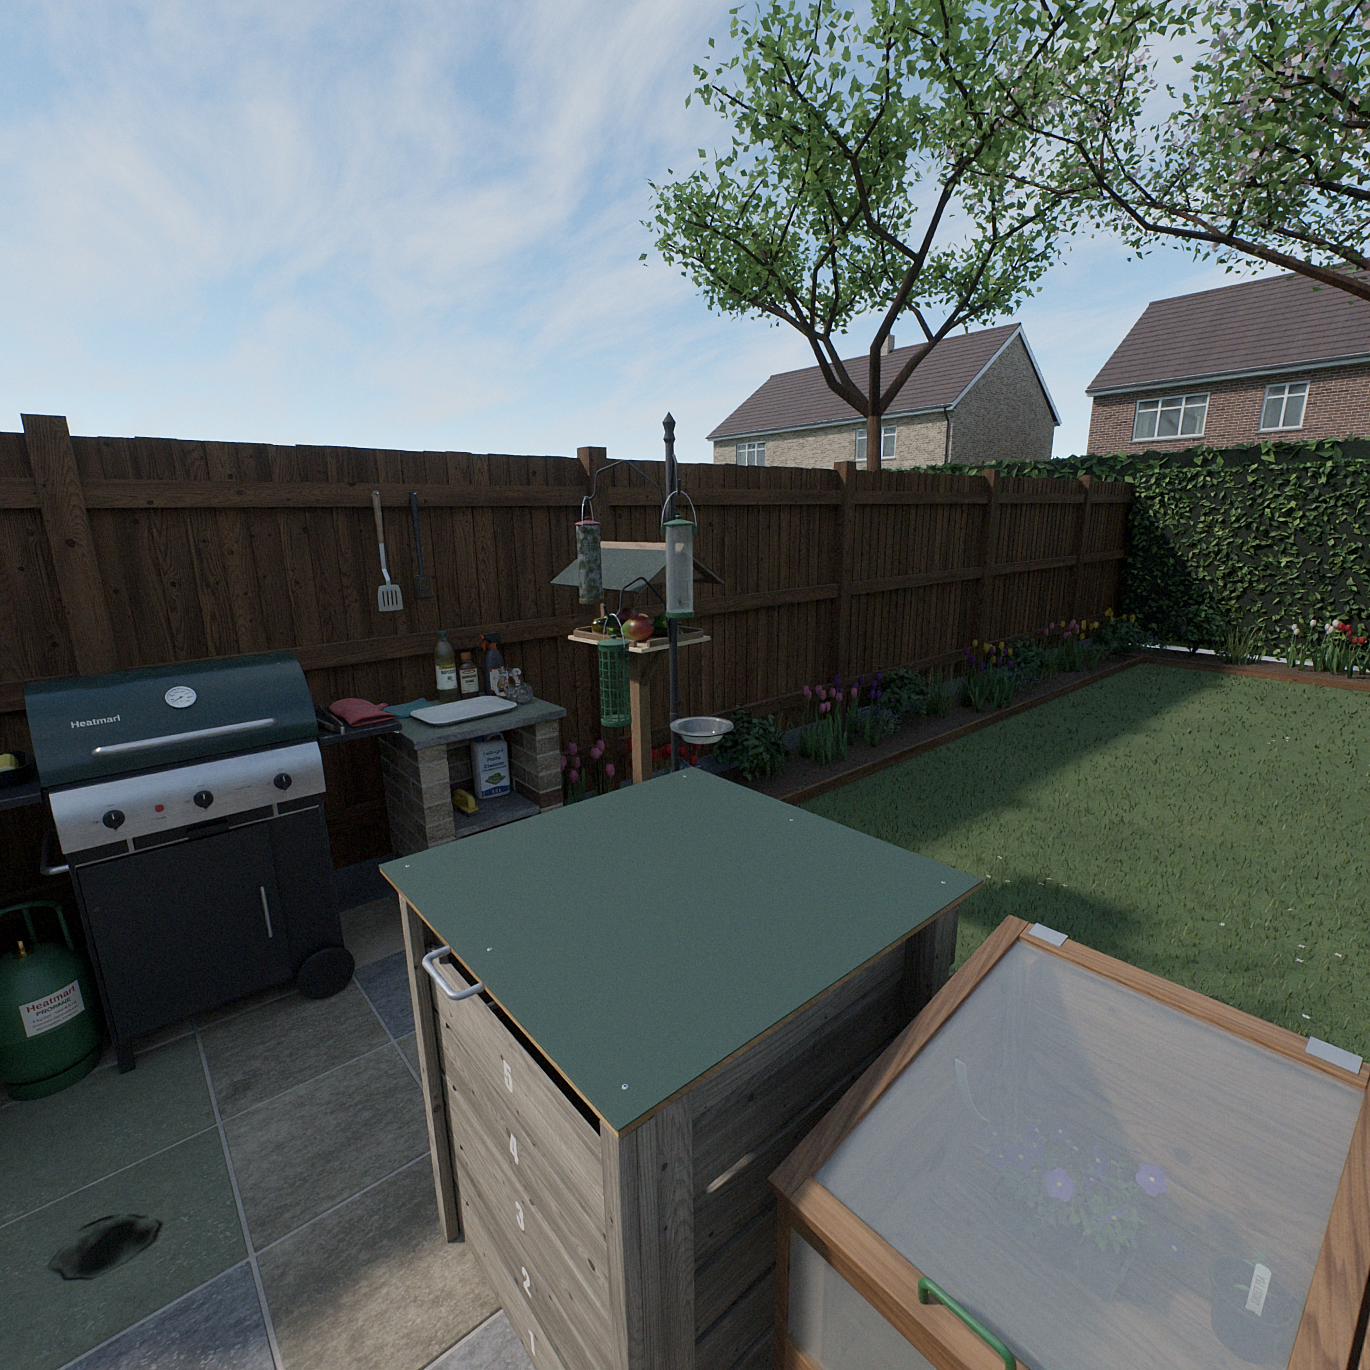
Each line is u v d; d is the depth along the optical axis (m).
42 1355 1.391
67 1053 2.015
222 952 2.192
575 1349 1.167
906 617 5.486
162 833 2.042
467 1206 1.536
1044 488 6.629
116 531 2.329
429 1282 1.512
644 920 1.202
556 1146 1.081
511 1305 1.404
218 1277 1.534
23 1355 1.391
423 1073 1.502
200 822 2.099
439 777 2.607
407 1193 1.713
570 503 3.348
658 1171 0.903
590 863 1.402
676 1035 0.935
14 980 1.943
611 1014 0.977
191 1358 1.382
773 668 4.576
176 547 2.437
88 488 2.227
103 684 1.998
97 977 2.008
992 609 6.372
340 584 2.801
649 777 2.709
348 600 2.825
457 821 2.777
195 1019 2.332
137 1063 2.140
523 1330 1.371
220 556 2.526
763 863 1.391
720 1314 1.170
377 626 2.916
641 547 2.465
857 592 4.940
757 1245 1.206
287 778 2.159
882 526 5.073
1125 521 8.104
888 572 5.224
